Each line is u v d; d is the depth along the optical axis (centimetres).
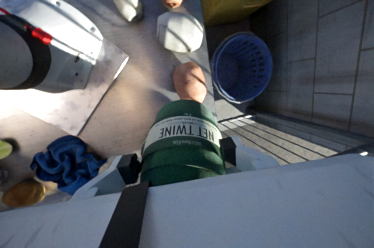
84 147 43.8
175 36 36.4
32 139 42.1
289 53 103.5
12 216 7.0
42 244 5.6
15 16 25.1
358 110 74.8
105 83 42.0
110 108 44.8
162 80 46.2
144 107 47.0
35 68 26.8
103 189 9.7
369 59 66.8
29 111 39.6
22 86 27.1
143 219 5.9
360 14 66.1
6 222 6.8
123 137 47.8
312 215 5.1
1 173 41.2
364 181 5.9
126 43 41.5
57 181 44.5
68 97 40.8
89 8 37.8
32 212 7.1
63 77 34.1
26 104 39.1
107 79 41.9
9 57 22.1
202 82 41.3
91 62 39.3
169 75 46.3
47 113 40.7
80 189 9.0
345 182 5.9
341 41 74.7
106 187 9.9
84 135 45.0
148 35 42.3
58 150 42.2
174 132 12.6
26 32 25.8
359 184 5.8
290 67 105.4
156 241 5.1
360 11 65.9
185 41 37.5
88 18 38.2
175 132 12.6
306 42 90.9
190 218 5.6
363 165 6.5
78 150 43.0
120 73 43.0
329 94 85.7
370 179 5.9
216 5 90.1
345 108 79.9
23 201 40.2
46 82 31.2
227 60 136.7
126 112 46.1
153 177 10.8
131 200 6.5
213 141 13.1
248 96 116.5
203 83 41.8
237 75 142.5
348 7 69.3
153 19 41.6
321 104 91.2
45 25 29.2
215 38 130.4
